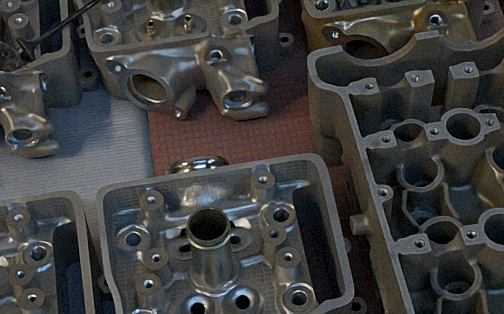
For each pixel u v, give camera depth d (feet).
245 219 2.412
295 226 2.375
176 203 2.419
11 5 2.772
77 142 2.779
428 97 2.454
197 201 2.401
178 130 2.789
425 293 2.270
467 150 2.314
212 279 2.273
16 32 2.715
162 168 2.716
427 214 2.381
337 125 2.509
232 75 2.664
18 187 2.699
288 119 2.796
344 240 2.509
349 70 2.538
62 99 2.819
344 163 2.486
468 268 2.222
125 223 2.401
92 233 2.605
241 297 2.304
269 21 2.728
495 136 2.343
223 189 2.416
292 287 2.282
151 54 2.712
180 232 2.483
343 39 2.765
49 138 2.701
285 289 2.276
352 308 2.425
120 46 2.694
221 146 2.751
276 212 2.413
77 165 2.733
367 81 2.419
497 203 2.377
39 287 2.300
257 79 2.656
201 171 2.383
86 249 2.294
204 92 2.864
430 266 2.199
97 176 2.710
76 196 2.358
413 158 2.379
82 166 2.731
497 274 2.214
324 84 2.419
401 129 2.453
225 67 2.673
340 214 2.608
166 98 2.775
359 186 2.393
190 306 2.287
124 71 2.723
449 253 2.189
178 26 2.796
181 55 2.730
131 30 2.788
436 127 2.331
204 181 2.395
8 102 2.622
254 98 2.688
